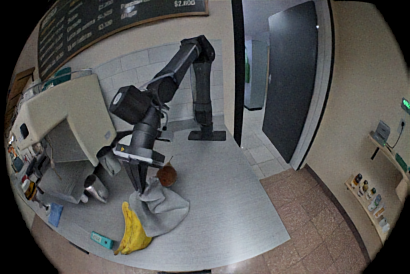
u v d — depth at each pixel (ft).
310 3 1.441
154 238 0.694
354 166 1.939
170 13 1.170
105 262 1.242
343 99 2.261
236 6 1.243
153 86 0.849
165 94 0.912
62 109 0.646
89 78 1.091
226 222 0.840
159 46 1.424
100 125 1.394
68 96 0.728
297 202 3.170
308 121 3.500
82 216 0.643
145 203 0.899
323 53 2.108
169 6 1.099
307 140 3.646
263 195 1.020
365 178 1.409
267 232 0.704
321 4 1.166
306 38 2.424
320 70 2.461
